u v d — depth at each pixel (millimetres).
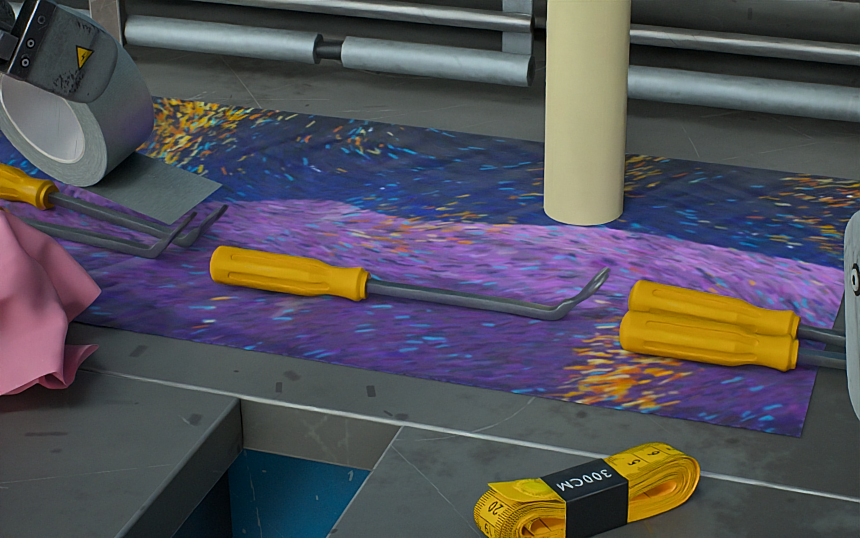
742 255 967
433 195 1044
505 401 834
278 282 922
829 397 833
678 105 1170
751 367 858
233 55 1220
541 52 1282
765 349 846
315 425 835
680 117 1151
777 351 844
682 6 1211
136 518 754
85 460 793
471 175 1070
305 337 891
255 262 924
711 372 854
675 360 865
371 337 890
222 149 1111
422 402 834
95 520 751
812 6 1181
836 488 765
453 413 825
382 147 1111
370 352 876
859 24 1177
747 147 1105
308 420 835
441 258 969
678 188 1048
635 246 979
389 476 778
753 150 1100
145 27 1225
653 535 736
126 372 864
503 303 903
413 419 821
